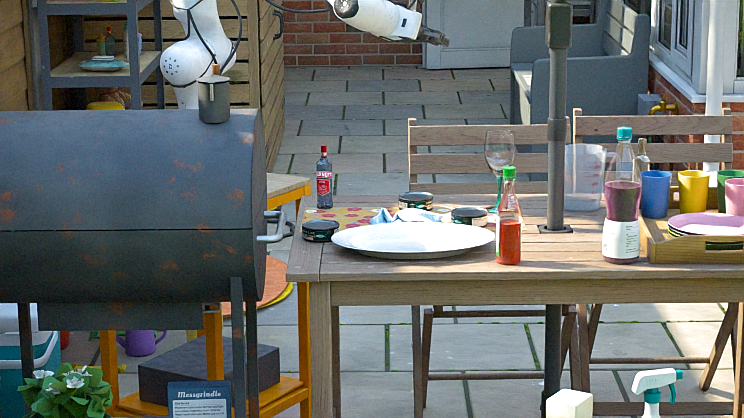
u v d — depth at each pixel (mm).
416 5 3767
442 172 4230
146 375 4091
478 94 9565
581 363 4215
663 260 3279
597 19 7859
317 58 10702
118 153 3304
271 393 4169
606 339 5040
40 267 3316
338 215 3712
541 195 3894
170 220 3275
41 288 3366
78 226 3277
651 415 3034
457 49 10474
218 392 3472
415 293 3294
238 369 3387
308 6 10614
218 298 3419
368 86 9890
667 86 6512
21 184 3280
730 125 4341
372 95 9562
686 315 5272
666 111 6280
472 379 4328
